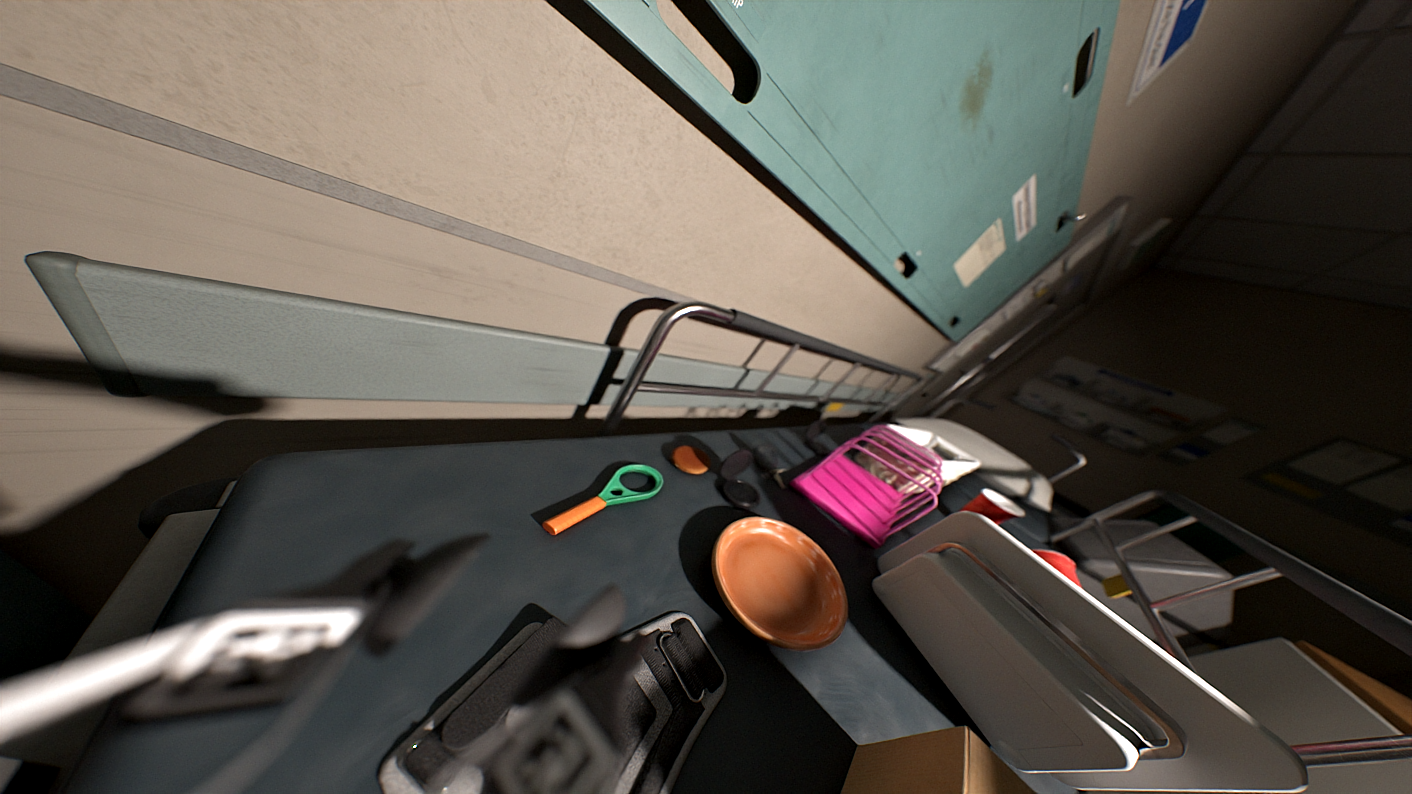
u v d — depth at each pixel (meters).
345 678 0.168
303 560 0.204
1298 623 1.994
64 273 0.220
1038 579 0.287
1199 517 0.635
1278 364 2.074
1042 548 0.734
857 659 0.296
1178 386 2.342
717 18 0.298
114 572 0.407
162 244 0.243
